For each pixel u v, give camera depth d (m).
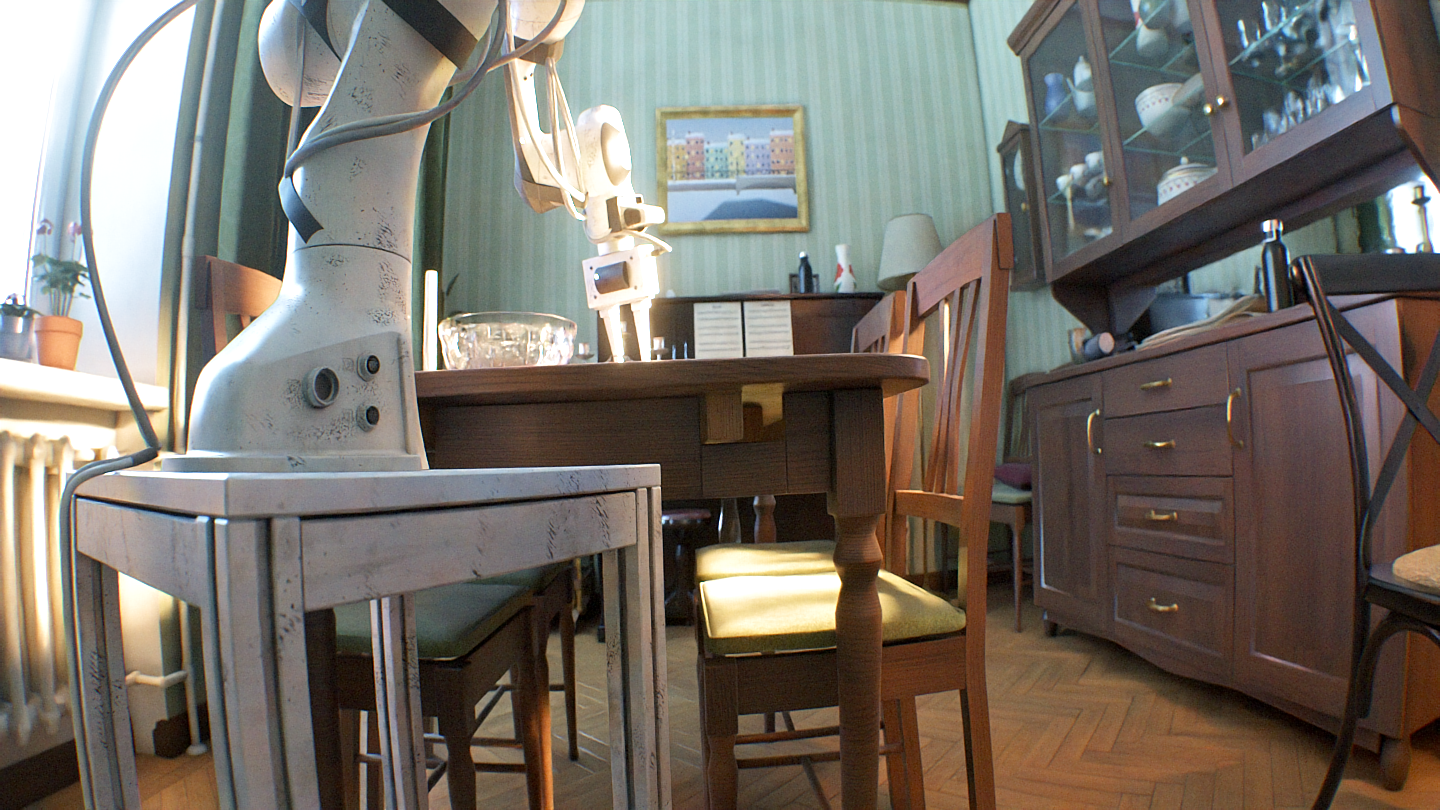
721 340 3.284
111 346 0.349
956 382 1.097
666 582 3.225
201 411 0.391
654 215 1.107
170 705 1.448
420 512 0.356
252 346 0.404
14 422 1.084
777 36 3.839
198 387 0.406
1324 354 1.127
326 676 0.774
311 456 0.403
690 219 3.730
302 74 0.502
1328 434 1.118
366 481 0.320
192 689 1.501
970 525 0.922
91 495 0.367
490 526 0.405
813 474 0.821
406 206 0.518
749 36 3.833
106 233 1.473
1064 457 2.337
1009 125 3.270
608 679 0.565
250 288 1.034
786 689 0.892
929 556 3.655
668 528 2.972
